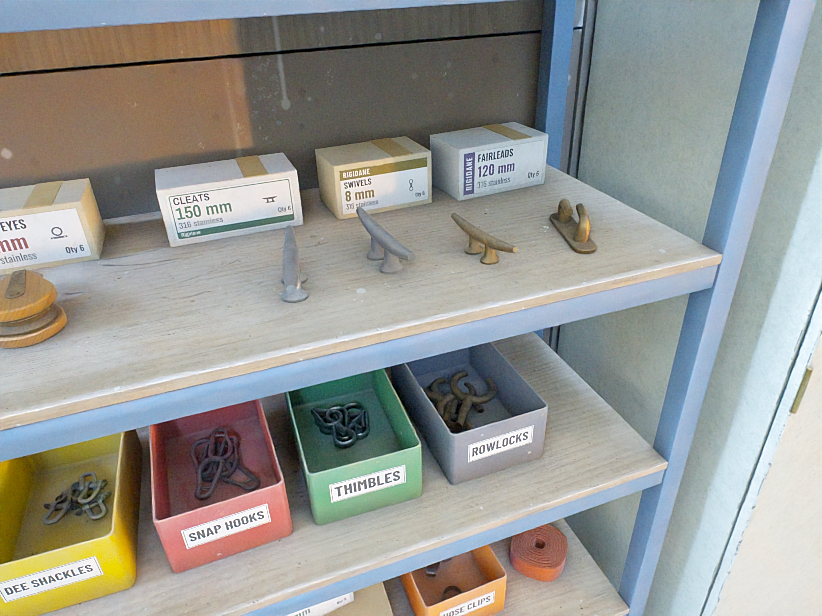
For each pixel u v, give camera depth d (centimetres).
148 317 60.7
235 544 73.9
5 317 54.6
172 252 73.9
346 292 63.9
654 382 101.7
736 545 91.7
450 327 60.1
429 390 100.9
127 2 38.1
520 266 67.9
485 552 106.7
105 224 82.4
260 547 75.6
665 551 108.6
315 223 80.5
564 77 95.0
